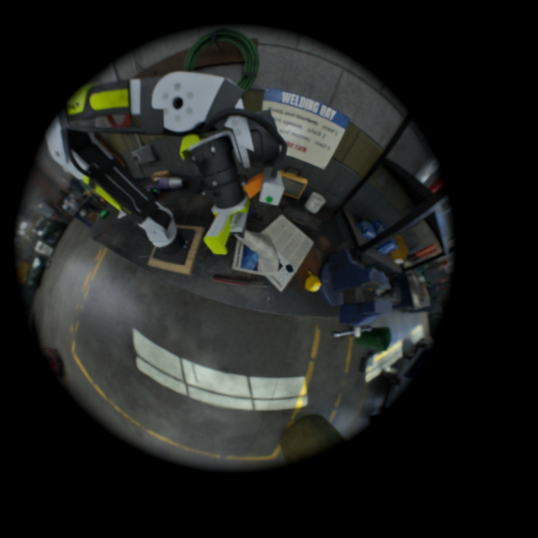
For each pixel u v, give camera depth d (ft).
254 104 0.777
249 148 0.275
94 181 0.225
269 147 0.274
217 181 0.401
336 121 0.566
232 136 0.268
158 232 0.737
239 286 1.054
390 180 0.634
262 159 0.342
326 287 0.977
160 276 1.042
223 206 0.511
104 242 1.188
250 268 1.144
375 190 0.989
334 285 0.924
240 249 1.248
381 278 0.443
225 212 0.500
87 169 0.173
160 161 1.842
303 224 1.513
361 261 0.758
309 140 0.999
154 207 0.669
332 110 0.469
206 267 1.132
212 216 1.485
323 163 1.208
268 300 0.993
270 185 0.318
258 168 1.763
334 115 0.512
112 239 1.229
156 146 1.480
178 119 0.171
